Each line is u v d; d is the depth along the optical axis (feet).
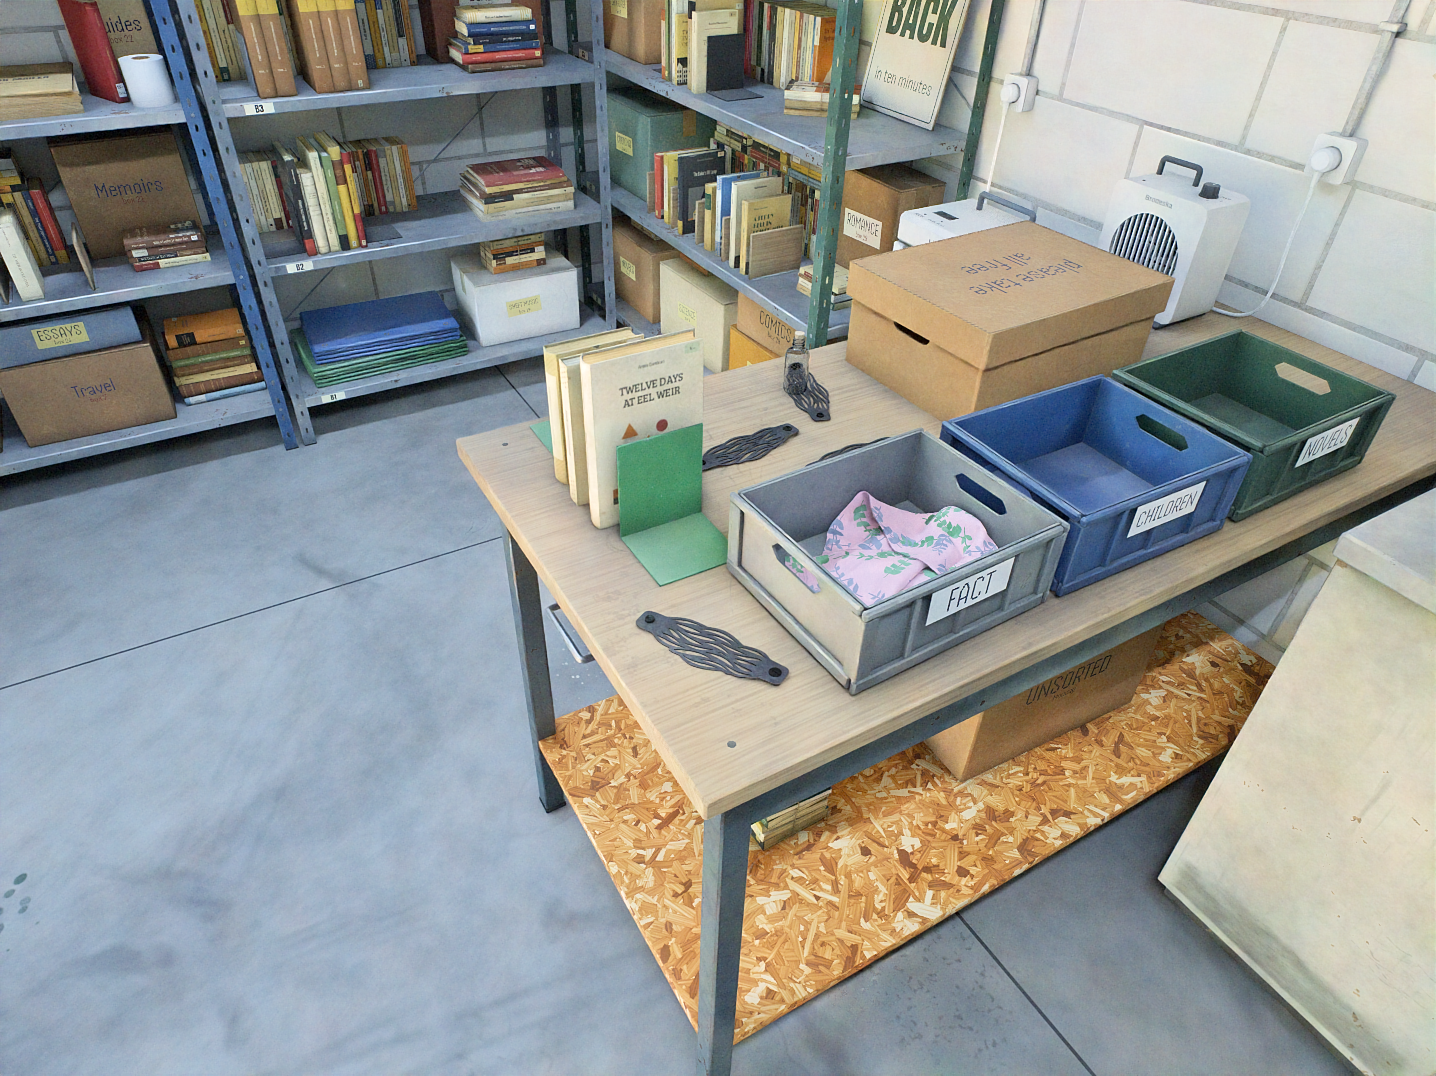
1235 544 4.015
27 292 7.824
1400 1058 4.465
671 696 3.250
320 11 7.783
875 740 3.498
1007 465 3.746
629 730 5.831
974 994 5.295
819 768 3.398
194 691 6.978
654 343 3.695
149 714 6.792
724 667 3.361
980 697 3.748
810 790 3.455
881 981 5.343
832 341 8.551
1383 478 4.454
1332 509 4.249
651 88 8.905
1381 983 4.434
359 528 8.604
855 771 3.553
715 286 9.760
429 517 8.761
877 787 5.527
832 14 8.012
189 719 6.763
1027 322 4.401
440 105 9.947
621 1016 5.155
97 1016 5.095
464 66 8.959
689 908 4.887
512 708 6.913
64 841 5.947
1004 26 6.994
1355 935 4.479
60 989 5.206
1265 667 6.393
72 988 5.212
